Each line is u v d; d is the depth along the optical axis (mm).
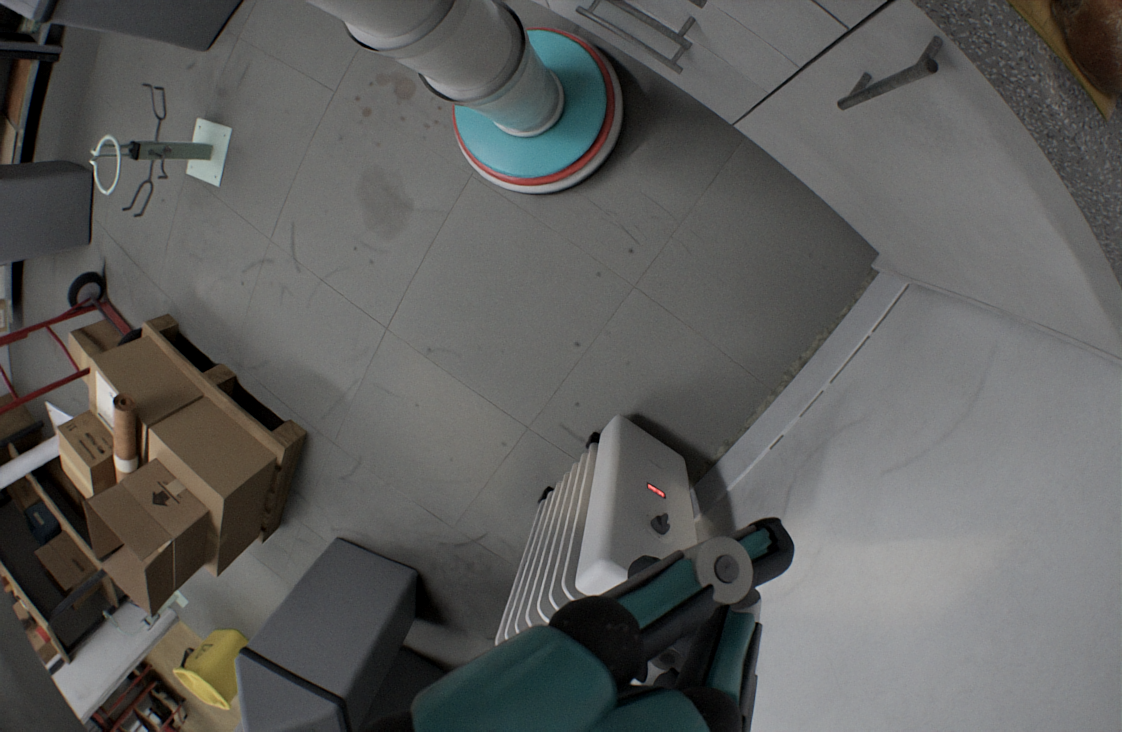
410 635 1727
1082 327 351
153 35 816
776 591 727
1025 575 337
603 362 1202
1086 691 190
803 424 988
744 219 1035
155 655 2840
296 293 1273
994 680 293
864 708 417
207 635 2252
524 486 1363
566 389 1241
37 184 989
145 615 2084
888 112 384
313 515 1570
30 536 1747
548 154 912
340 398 1366
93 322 1507
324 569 1406
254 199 1195
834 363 990
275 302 1295
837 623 560
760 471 1034
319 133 1105
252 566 1791
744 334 1123
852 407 856
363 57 1022
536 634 52
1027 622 301
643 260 1104
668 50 668
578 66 843
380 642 1248
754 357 1138
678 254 1087
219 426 1262
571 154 906
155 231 1290
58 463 1950
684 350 1160
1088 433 341
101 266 1394
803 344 1107
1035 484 388
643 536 765
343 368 1329
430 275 1194
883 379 809
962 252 517
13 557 1547
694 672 55
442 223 1144
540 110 767
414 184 1120
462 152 1078
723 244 1062
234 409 1309
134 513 918
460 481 1394
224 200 1210
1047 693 228
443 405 1314
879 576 548
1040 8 135
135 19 719
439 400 1311
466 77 501
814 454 885
